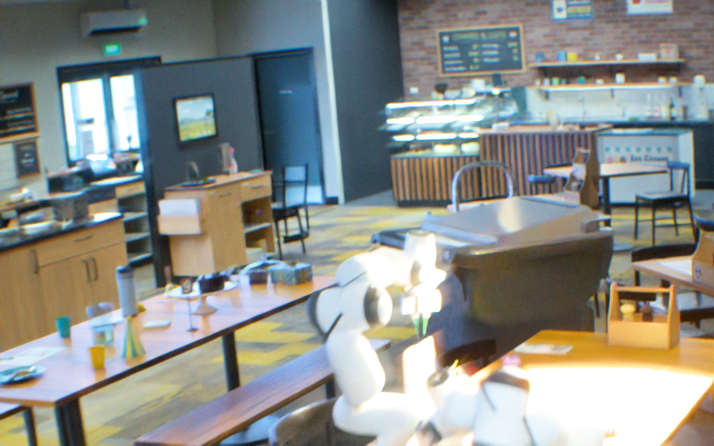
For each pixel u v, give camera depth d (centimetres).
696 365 416.1
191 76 1069.5
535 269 504.2
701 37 1442.0
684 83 1450.8
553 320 516.2
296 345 810.1
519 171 1365.8
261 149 1576.4
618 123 1467.9
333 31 1490.9
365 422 314.3
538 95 1577.4
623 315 447.5
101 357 482.3
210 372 760.3
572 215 509.2
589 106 1547.6
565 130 1320.1
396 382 700.2
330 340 297.8
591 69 1529.8
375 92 1600.7
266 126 1567.2
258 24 1514.8
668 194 1073.1
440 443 283.6
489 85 1557.5
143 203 1194.9
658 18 1461.0
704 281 544.3
